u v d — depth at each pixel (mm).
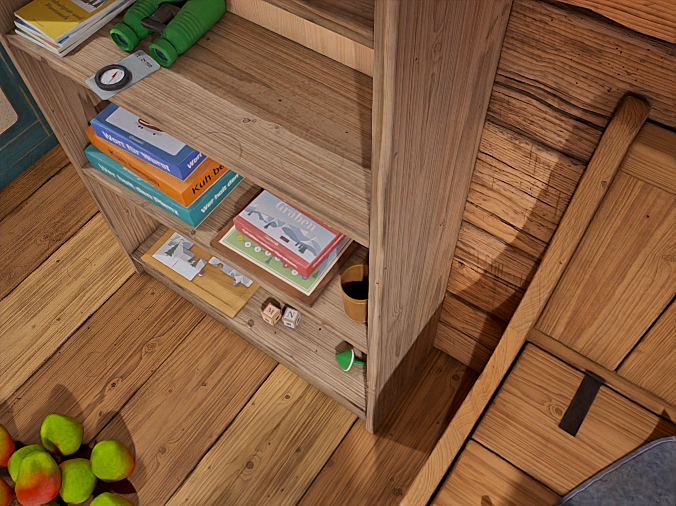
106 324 1631
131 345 1597
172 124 926
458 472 960
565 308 1002
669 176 724
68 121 1251
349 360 1402
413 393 1506
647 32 681
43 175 1907
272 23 1019
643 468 950
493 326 1330
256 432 1468
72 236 1783
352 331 1113
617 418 996
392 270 881
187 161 1147
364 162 876
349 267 1075
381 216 739
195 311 1642
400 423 1468
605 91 761
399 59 551
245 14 1044
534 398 1017
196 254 1613
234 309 1521
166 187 1182
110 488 1411
